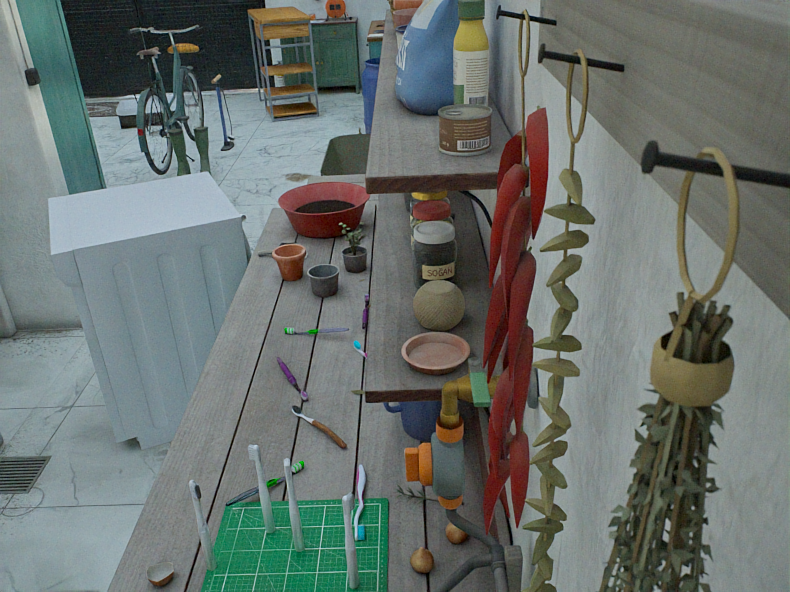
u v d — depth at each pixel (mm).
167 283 2551
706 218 225
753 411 300
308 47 8057
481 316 1121
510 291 501
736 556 322
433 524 1246
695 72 230
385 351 1043
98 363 2566
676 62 245
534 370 832
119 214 2633
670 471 211
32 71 3129
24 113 3150
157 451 2782
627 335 474
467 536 1219
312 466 1393
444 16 984
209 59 8501
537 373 833
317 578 1152
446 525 1243
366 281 2091
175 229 2478
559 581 742
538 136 443
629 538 239
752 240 196
